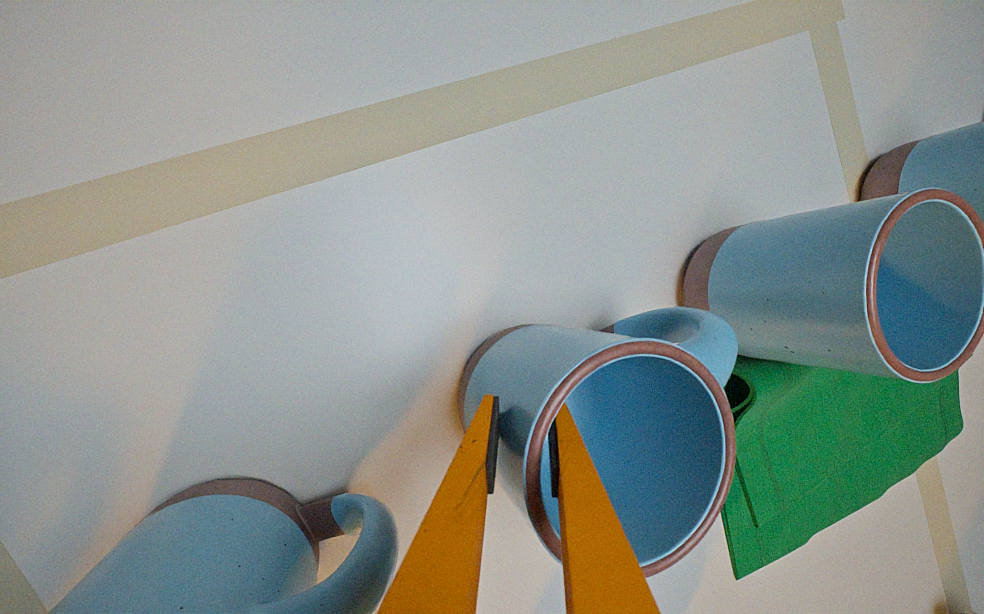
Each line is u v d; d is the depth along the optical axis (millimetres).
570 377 126
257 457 198
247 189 191
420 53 210
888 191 279
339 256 204
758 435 275
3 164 166
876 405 306
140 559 128
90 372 178
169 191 182
